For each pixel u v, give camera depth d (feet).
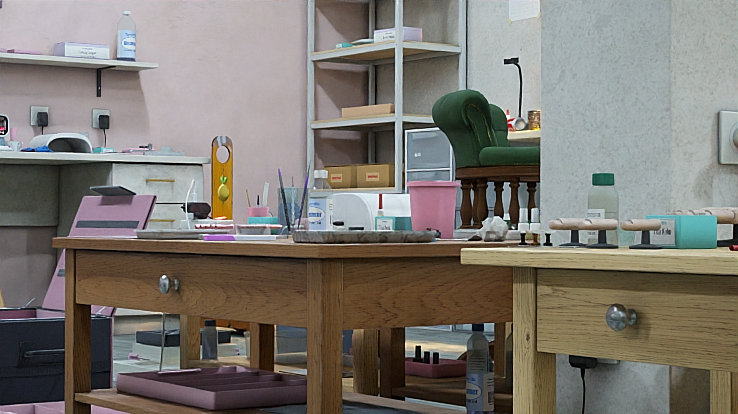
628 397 7.861
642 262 5.764
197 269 8.813
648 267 5.738
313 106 24.683
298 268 7.932
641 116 7.800
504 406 9.832
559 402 8.287
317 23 24.994
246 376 10.570
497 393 10.512
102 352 11.985
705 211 6.972
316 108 24.973
